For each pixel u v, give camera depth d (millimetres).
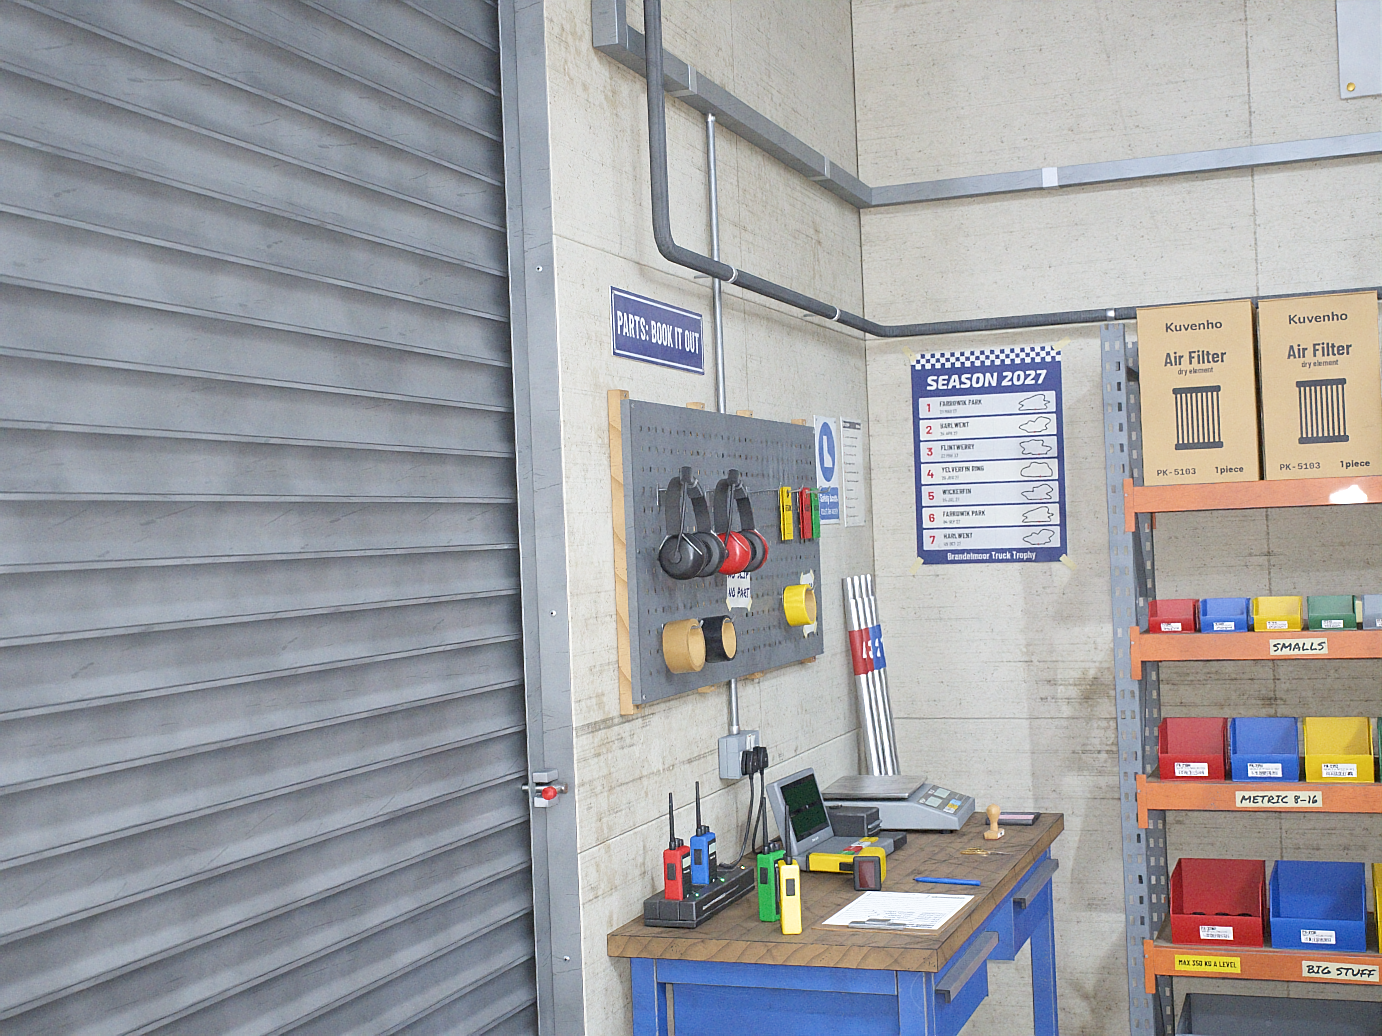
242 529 2315
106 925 2032
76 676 2002
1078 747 4834
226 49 2327
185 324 2215
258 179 2383
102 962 2016
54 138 2001
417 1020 2672
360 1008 2536
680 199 3678
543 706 3074
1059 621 4852
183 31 2241
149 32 2176
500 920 2930
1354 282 4587
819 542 4362
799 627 4174
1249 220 4677
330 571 2510
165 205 2191
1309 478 4153
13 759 1903
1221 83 4701
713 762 3716
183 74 2228
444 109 2883
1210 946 4274
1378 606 4276
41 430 1949
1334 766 4159
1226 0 4696
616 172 3356
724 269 3632
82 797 2003
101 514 2053
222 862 2230
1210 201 4712
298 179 2474
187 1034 2163
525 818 3032
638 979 3162
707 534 3359
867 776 4337
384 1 2714
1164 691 4755
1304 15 4628
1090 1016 4825
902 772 5006
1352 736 4363
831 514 4629
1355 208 4586
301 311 2468
